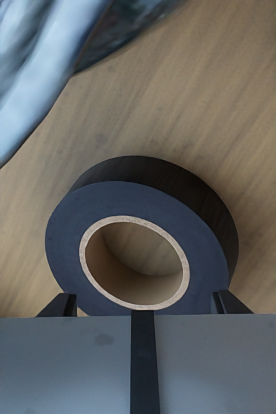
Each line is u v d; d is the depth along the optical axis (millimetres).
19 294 326
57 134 272
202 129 251
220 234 253
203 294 266
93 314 290
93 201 259
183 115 250
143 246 288
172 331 123
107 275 286
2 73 70
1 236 310
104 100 257
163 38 237
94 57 168
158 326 125
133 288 287
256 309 286
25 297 326
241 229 268
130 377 106
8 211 301
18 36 67
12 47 67
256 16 224
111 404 100
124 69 248
